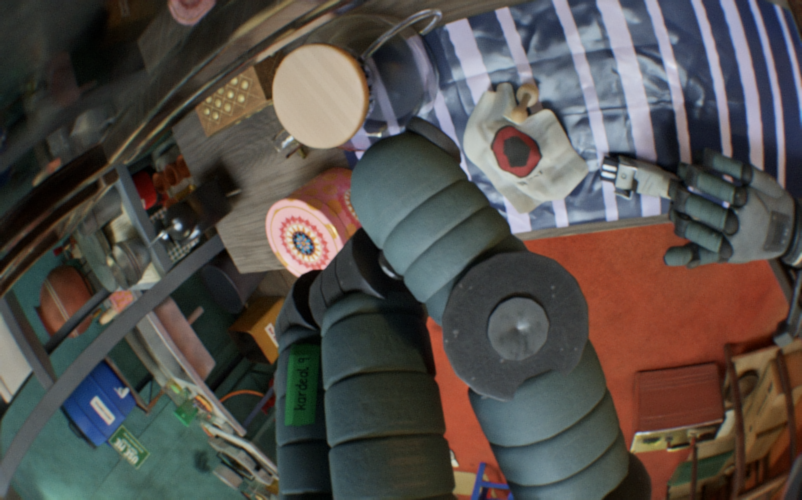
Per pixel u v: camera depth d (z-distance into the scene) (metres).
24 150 0.107
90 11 0.104
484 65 0.332
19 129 0.100
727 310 1.012
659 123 0.283
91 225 0.473
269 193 0.538
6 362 0.268
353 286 0.057
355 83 0.263
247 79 0.375
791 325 0.174
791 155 0.195
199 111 0.429
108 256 0.578
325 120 0.289
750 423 0.927
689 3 0.194
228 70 0.125
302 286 0.076
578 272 1.249
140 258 0.545
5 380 0.254
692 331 1.134
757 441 0.797
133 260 0.526
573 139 0.334
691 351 1.174
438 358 1.773
